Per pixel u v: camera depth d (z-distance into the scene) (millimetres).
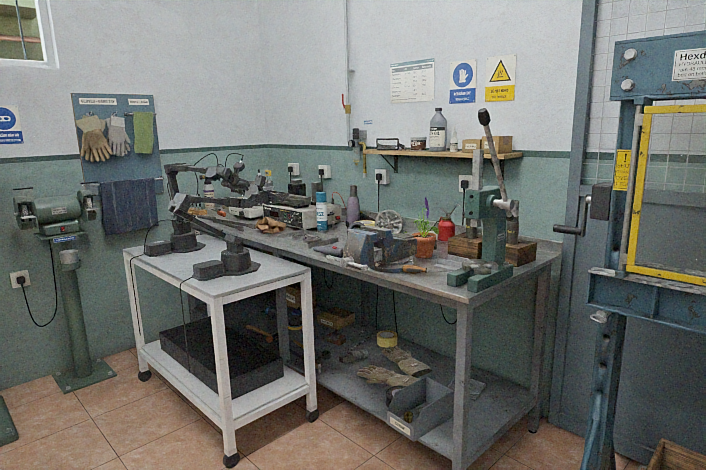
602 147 1875
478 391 2128
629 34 1738
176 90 3035
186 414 2359
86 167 2722
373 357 2488
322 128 3074
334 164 3051
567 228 1573
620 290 1440
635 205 1297
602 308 1443
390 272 1766
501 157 2015
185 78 3064
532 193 2120
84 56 2646
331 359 2476
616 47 1297
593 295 1502
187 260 2264
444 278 1688
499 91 2144
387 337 2684
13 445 2146
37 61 2549
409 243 1835
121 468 1988
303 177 3311
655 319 1347
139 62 2853
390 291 2884
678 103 1667
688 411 1786
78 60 2628
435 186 2501
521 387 2175
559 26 1911
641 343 1866
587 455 1554
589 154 1915
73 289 2595
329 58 2912
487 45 2150
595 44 1827
